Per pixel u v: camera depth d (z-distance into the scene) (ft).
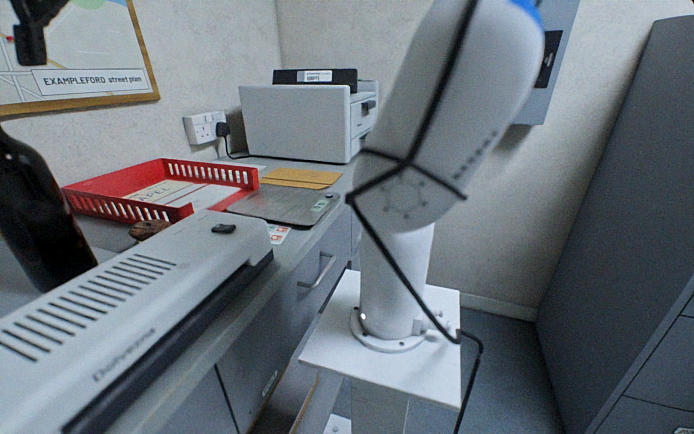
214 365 1.246
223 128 3.246
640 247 2.683
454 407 1.147
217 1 3.173
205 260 1.153
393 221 0.833
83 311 0.914
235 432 1.453
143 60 2.477
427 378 1.244
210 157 3.411
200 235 1.327
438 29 0.624
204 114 3.089
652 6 2.920
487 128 0.691
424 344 1.399
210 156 3.409
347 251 2.869
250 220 1.453
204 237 1.311
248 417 1.550
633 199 2.883
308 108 2.999
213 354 1.136
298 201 2.193
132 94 2.435
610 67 3.239
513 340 4.632
